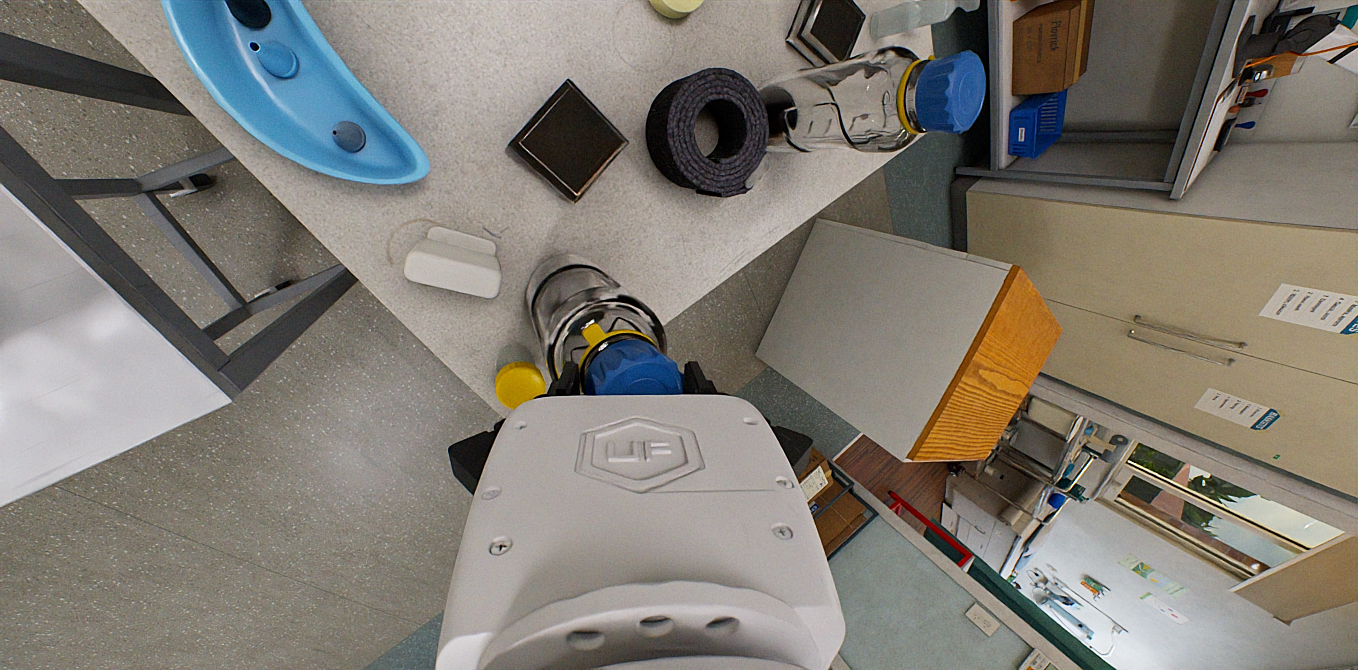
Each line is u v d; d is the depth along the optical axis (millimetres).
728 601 62
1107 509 2741
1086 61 1309
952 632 1446
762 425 139
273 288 774
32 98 538
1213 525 2085
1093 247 1394
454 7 253
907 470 3072
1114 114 1451
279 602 1116
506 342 376
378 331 982
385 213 286
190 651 1031
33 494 723
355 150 255
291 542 1067
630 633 60
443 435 1181
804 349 1446
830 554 1898
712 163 346
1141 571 2759
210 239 736
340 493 1088
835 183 484
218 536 957
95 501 787
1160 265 1223
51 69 220
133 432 242
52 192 197
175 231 581
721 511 94
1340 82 932
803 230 1523
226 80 197
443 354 351
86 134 587
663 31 325
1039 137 1622
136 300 224
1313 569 1626
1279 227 912
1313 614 1784
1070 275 1542
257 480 959
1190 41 1143
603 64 316
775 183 444
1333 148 985
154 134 633
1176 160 1086
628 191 373
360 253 288
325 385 964
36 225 184
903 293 1158
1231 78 934
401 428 1109
